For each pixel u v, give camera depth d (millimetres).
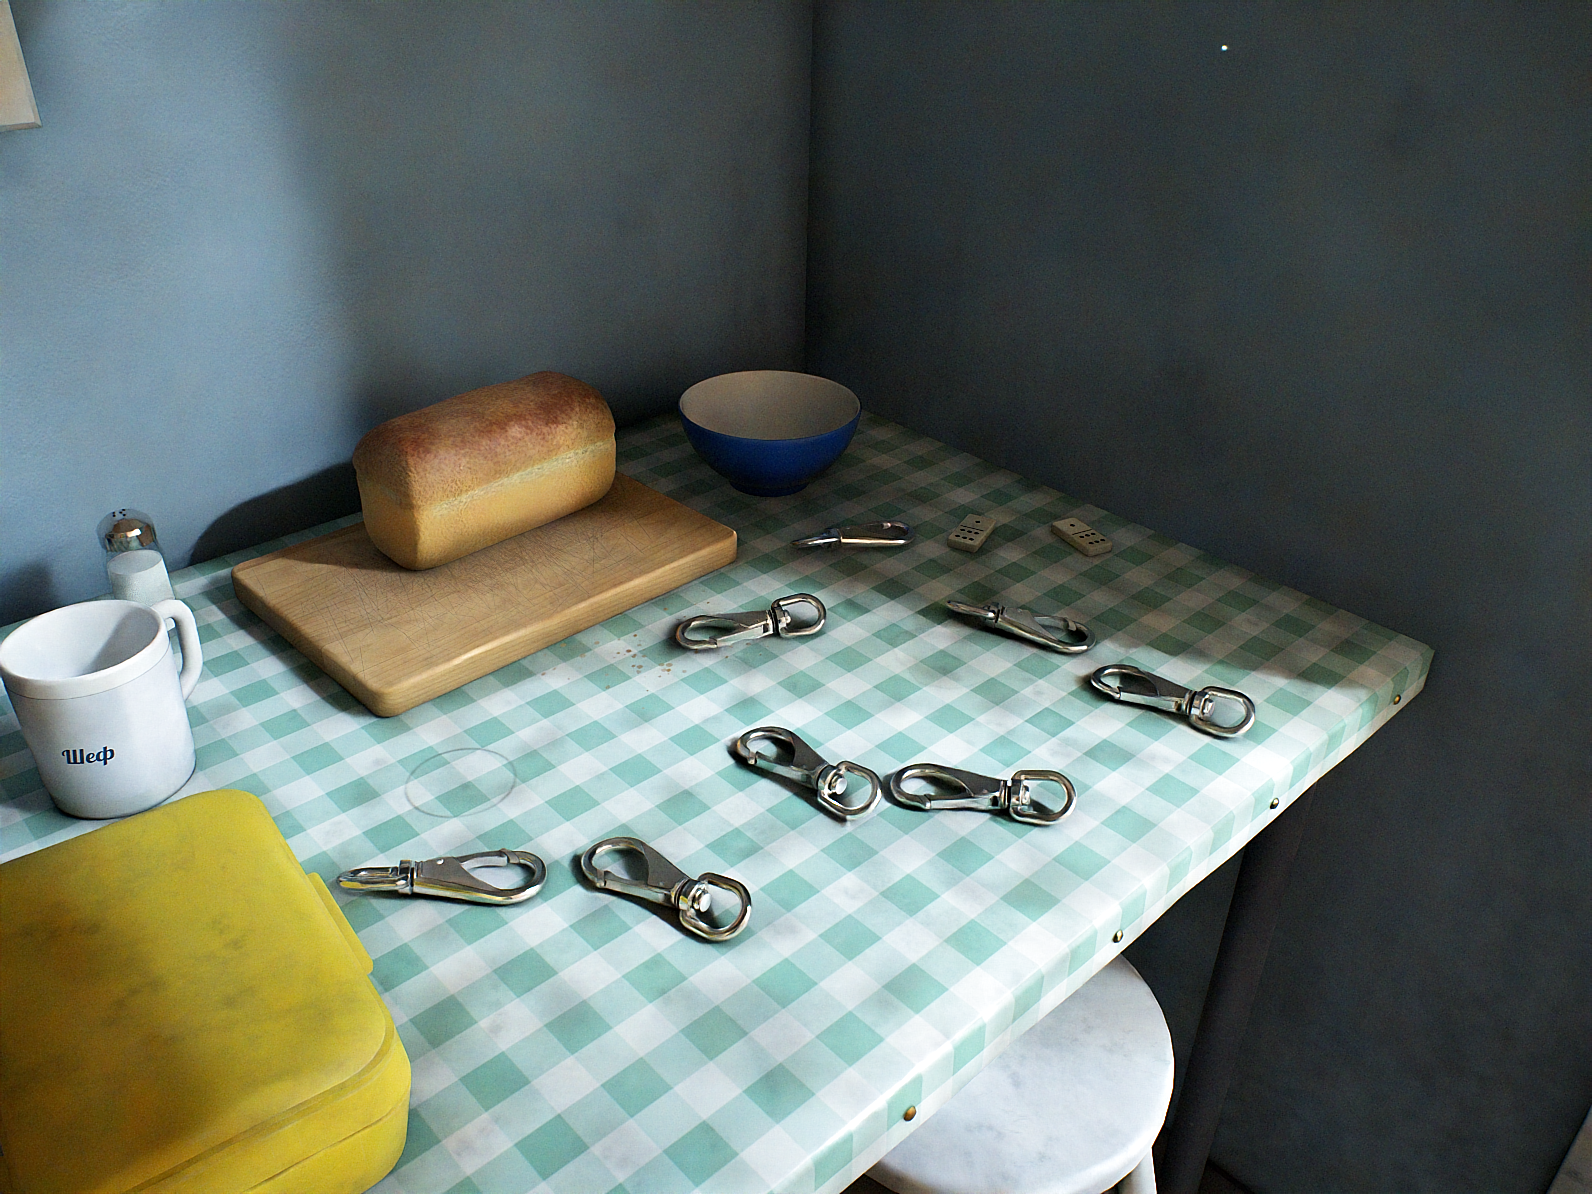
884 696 818
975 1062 607
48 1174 440
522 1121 546
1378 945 1058
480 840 696
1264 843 961
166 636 699
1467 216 820
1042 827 714
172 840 583
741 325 1256
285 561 907
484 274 1040
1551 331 807
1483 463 865
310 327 957
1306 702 821
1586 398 805
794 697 815
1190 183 952
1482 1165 1057
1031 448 1150
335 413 998
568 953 628
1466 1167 1069
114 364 873
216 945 529
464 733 777
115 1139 451
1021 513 1040
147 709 687
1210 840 717
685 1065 572
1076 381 1089
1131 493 1087
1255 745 781
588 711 798
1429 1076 1065
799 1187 532
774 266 1255
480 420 887
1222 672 849
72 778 685
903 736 782
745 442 990
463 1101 554
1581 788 891
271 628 873
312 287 946
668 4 1060
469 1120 546
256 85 866
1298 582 998
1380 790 1008
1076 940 644
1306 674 849
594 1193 518
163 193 852
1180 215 966
